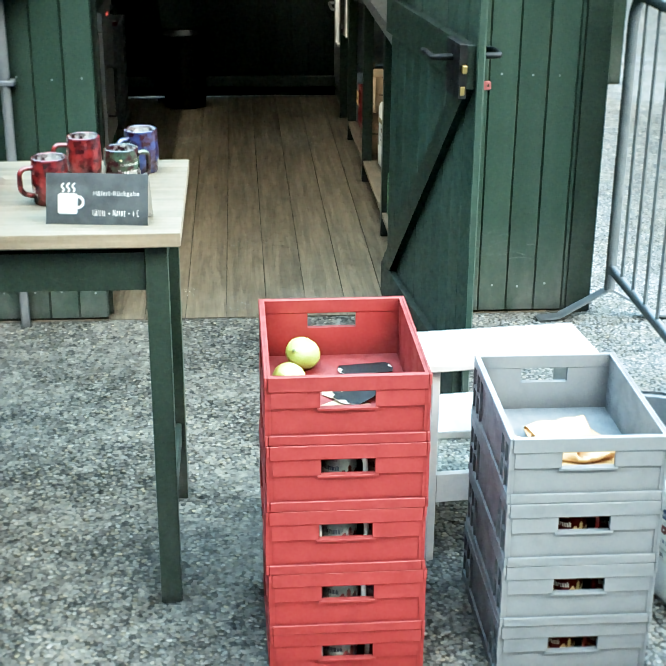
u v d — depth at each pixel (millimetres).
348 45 6581
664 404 3265
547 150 4282
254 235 5256
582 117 4243
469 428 3087
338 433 2364
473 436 2815
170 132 6889
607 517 2521
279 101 7625
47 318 4376
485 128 4243
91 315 4383
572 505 2446
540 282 4454
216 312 4458
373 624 2516
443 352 2870
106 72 5318
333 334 2705
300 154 6475
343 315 4450
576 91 4220
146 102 7575
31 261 2548
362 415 2354
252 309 4487
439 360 2828
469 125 3293
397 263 4194
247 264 4924
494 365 2758
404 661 2565
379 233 5291
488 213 4350
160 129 6951
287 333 2696
